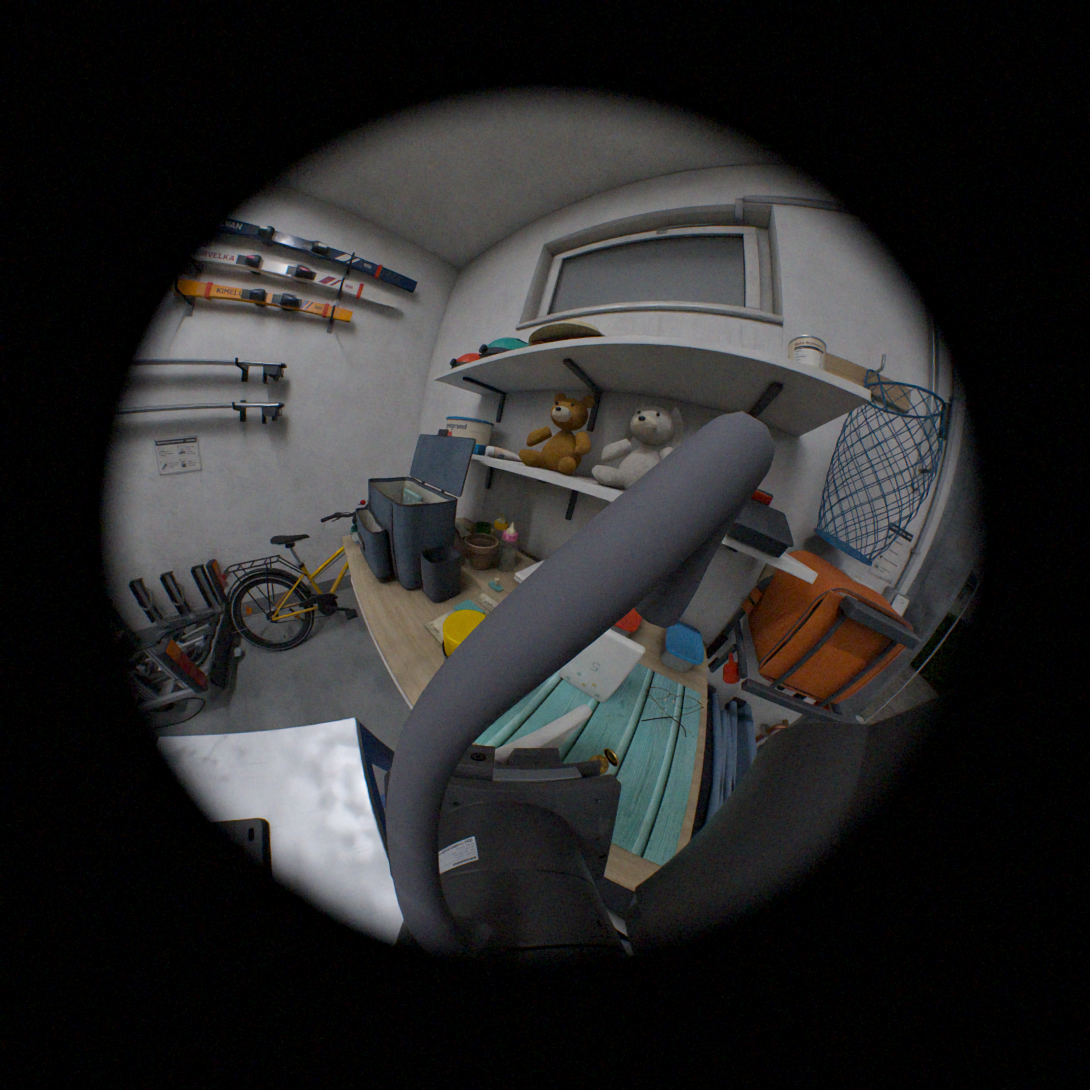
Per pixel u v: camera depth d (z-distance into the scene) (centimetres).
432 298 90.0
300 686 50.4
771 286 20.1
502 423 84.6
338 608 86.4
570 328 35.3
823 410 15.6
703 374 28.4
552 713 28.6
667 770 18.2
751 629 34.8
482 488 98.7
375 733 52.3
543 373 52.9
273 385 46.9
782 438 31.0
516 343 49.9
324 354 62.0
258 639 47.2
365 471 115.4
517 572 65.2
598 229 38.0
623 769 19.3
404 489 66.9
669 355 27.5
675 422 37.3
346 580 123.9
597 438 62.2
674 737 23.8
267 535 68.3
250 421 43.6
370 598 41.5
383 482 61.5
